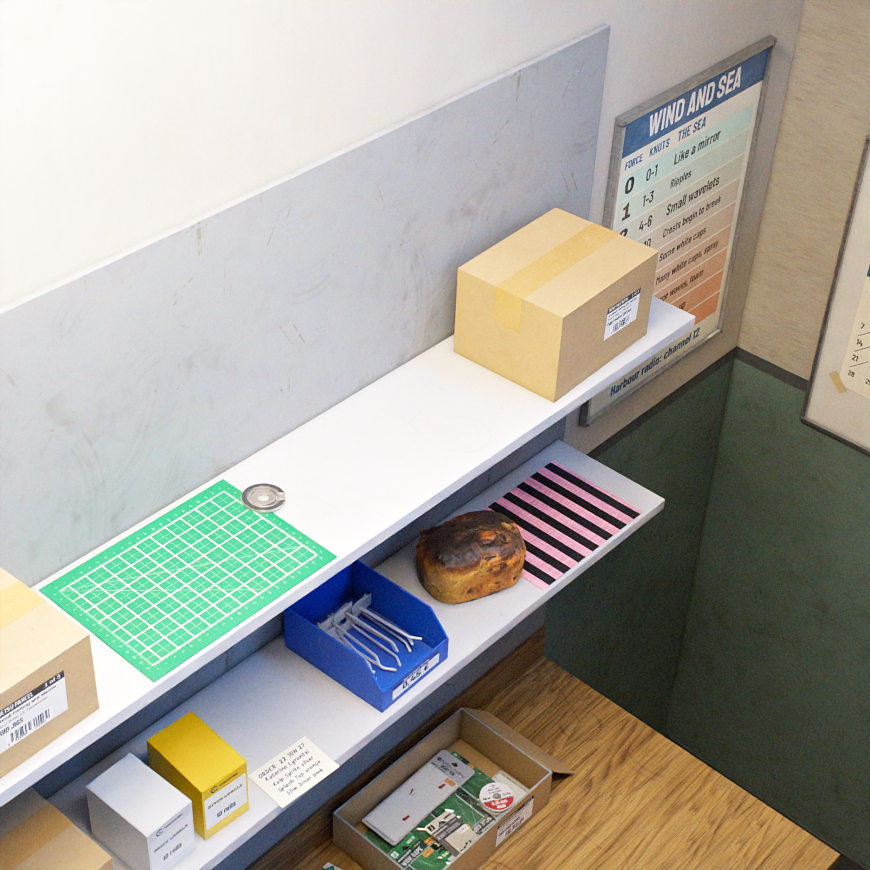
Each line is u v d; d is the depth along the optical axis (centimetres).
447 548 245.9
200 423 206.2
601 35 236.2
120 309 185.9
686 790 293.9
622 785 294.3
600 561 325.0
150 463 202.3
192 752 211.7
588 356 231.3
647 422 312.1
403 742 290.3
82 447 191.6
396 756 290.2
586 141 246.3
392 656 239.8
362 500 210.6
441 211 225.5
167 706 229.4
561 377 227.3
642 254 233.6
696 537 358.8
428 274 230.1
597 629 339.7
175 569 198.8
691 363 315.1
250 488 211.0
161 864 206.6
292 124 195.9
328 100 198.9
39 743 175.1
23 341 176.8
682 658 384.0
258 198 195.3
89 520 198.5
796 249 306.6
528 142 234.3
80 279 179.0
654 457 322.1
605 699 310.8
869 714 348.9
